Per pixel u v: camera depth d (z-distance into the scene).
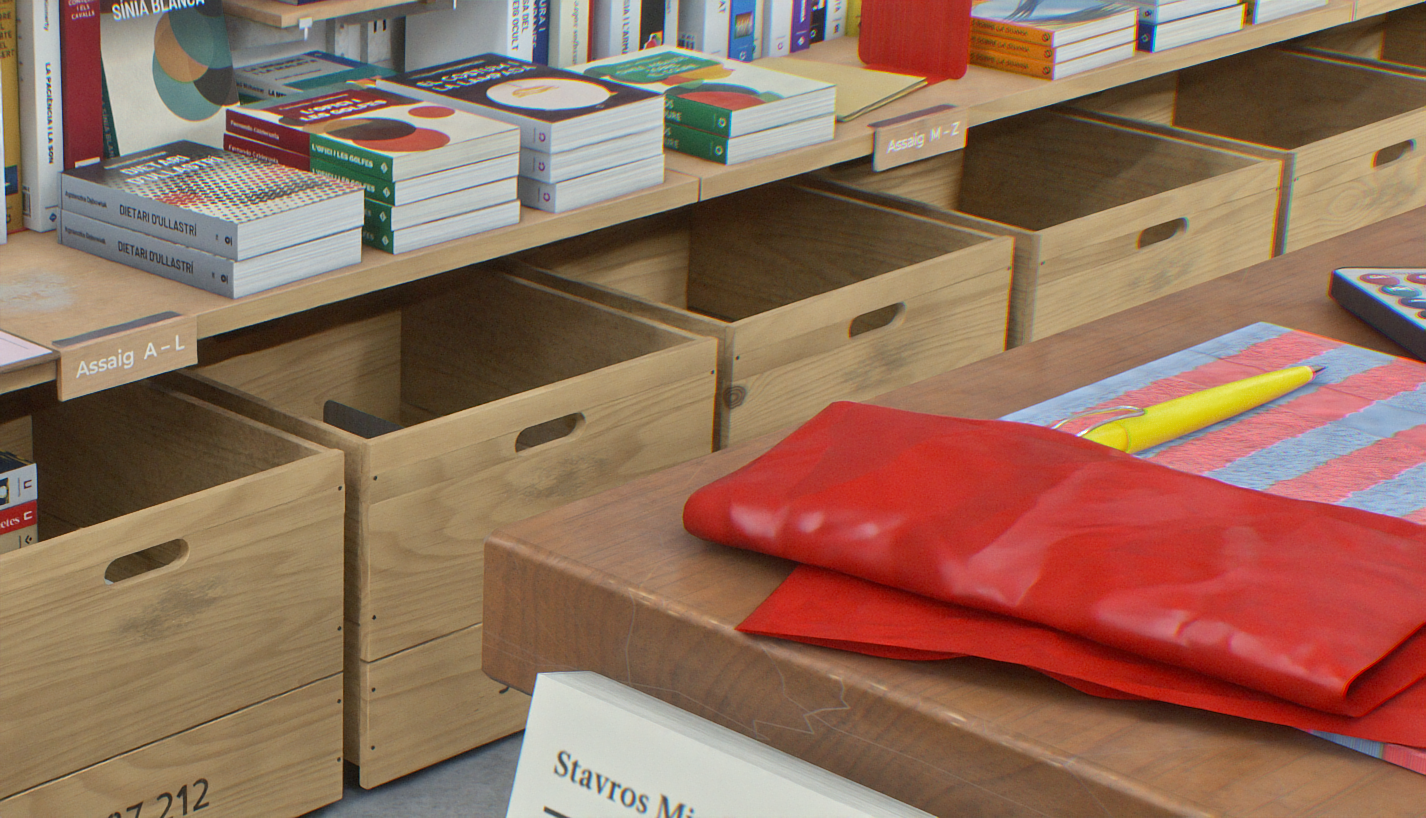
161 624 2.455
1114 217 3.150
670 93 2.838
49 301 2.446
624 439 2.749
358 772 2.724
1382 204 3.501
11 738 2.384
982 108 2.997
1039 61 3.075
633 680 0.836
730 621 0.809
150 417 2.702
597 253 3.283
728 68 2.920
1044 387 0.973
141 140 2.715
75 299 2.450
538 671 0.864
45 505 2.855
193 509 2.443
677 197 2.744
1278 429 0.925
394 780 2.709
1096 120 3.521
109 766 2.460
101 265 2.532
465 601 2.677
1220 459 0.902
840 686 0.781
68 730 2.421
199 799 2.537
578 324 2.908
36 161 2.594
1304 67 3.756
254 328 3.024
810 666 0.788
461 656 2.693
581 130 2.651
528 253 3.212
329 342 3.046
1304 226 3.401
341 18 2.979
